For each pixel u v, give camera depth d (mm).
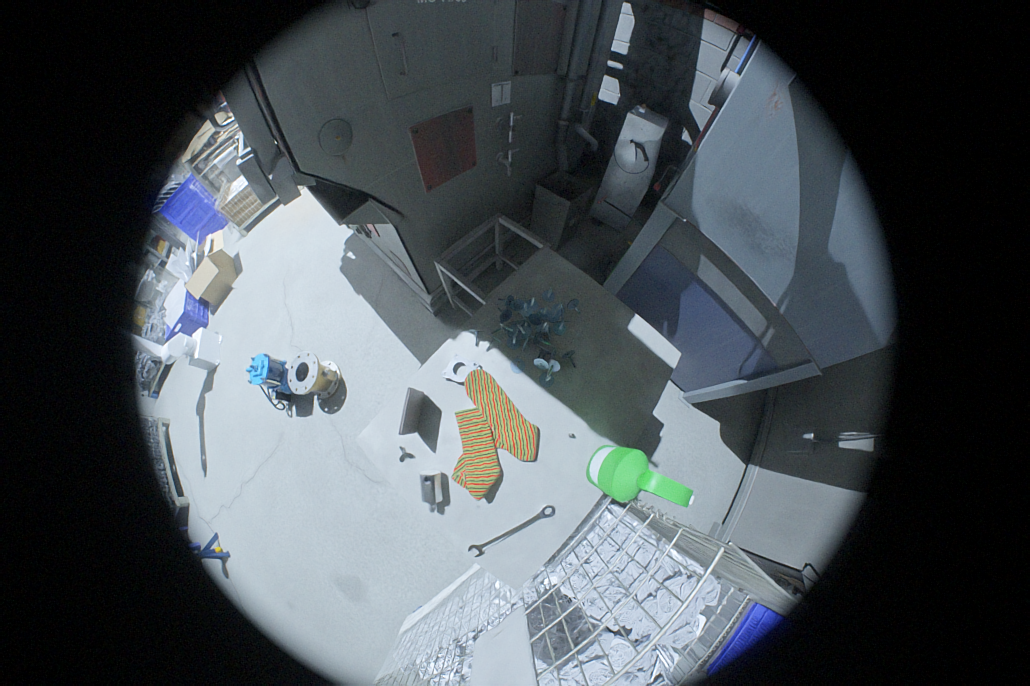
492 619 464
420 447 461
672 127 1066
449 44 315
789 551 371
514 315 588
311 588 595
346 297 1253
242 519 648
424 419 484
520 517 419
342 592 631
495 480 425
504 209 1134
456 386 516
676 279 732
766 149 243
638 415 512
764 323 529
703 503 915
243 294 1221
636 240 719
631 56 813
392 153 485
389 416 479
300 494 811
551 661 332
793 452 665
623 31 682
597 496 441
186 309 842
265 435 891
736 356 711
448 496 427
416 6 186
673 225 593
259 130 235
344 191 719
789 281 381
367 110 340
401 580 723
